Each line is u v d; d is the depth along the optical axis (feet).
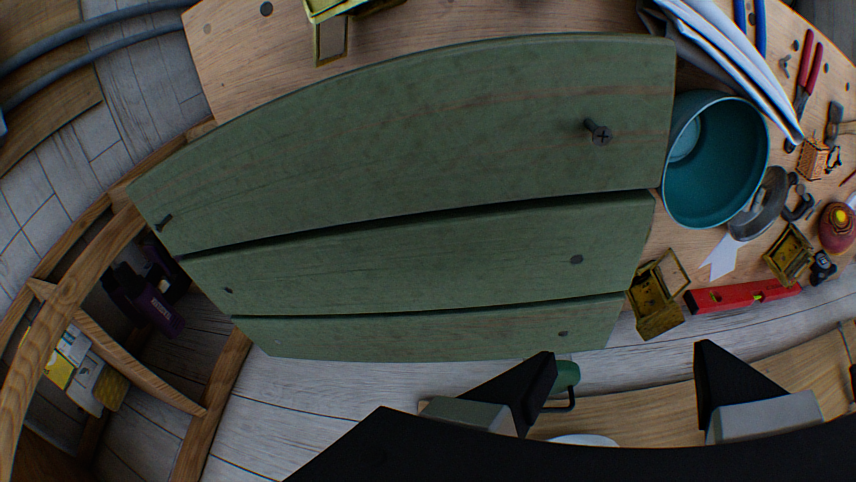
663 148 0.362
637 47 0.274
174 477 1.023
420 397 1.567
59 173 1.125
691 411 1.114
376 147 0.423
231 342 1.776
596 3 0.691
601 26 0.744
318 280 0.649
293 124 0.402
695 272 1.459
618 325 1.703
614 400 1.298
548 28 0.790
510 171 0.430
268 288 0.696
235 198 0.506
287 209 0.516
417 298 0.657
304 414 1.528
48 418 0.753
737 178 0.777
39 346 0.432
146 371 1.012
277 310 0.763
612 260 0.529
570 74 0.320
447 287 0.623
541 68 0.322
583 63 0.307
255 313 0.794
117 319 1.789
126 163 1.881
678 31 0.506
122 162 1.830
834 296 1.158
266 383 1.691
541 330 0.707
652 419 1.161
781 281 1.081
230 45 0.859
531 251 0.534
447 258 0.565
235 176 0.471
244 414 1.522
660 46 0.264
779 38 0.462
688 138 0.902
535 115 0.367
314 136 0.415
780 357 1.076
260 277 0.668
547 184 0.437
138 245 1.901
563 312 0.651
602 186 0.426
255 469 1.257
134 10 1.286
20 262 0.764
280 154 0.438
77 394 0.976
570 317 0.663
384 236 0.542
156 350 1.916
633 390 1.371
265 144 0.426
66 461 0.671
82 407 0.966
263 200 0.505
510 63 0.323
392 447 0.188
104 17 0.987
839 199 0.774
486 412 0.233
